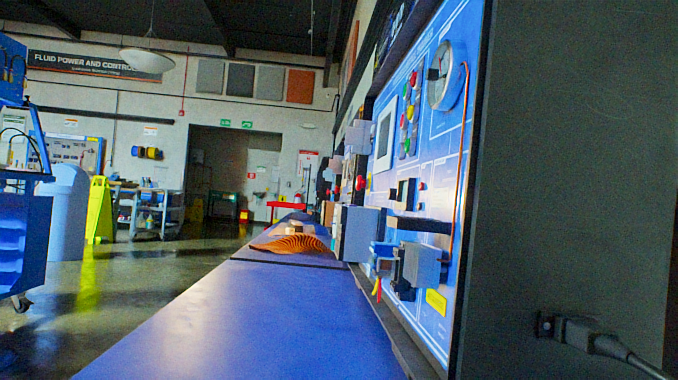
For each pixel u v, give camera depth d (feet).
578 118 0.949
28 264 8.088
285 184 28.449
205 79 28.020
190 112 28.131
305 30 24.301
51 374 5.650
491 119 0.919
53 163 27.083
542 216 0.945
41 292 9.403
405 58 2.163
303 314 1.985
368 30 10.163
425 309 1.390
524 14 0.923
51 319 7.738
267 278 2.741
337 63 28.629
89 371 1.188
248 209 35.971
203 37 26.985
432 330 1.295
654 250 0.958
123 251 15.735
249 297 2.200
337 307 2.179
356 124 3.070
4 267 8.023
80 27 27.378
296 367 1.359
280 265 3.296
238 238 23.773
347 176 4.856
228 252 18.110
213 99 28.003
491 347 0.919
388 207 2.220
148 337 1.487
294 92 28.318
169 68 22.131
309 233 6.444
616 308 0.953
